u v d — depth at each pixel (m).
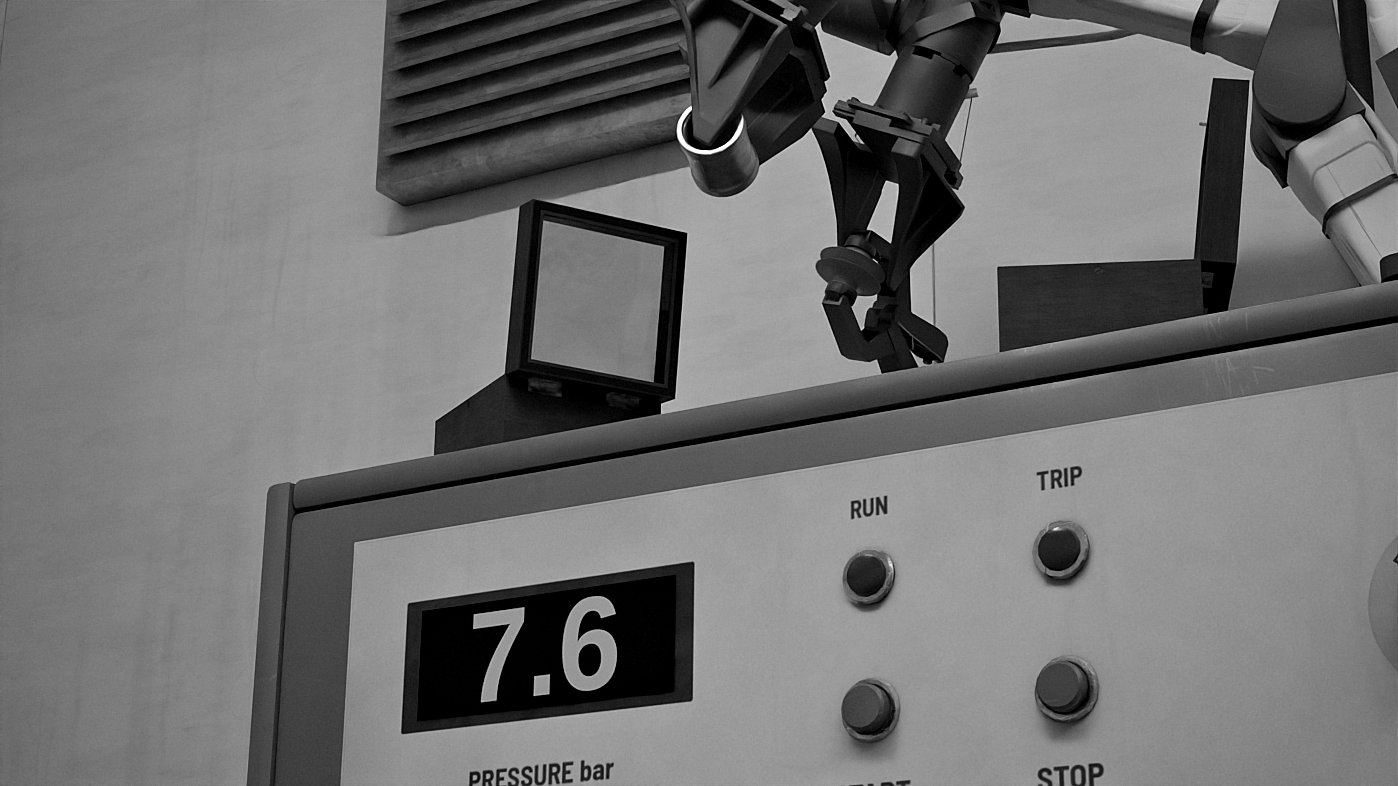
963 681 1.168
